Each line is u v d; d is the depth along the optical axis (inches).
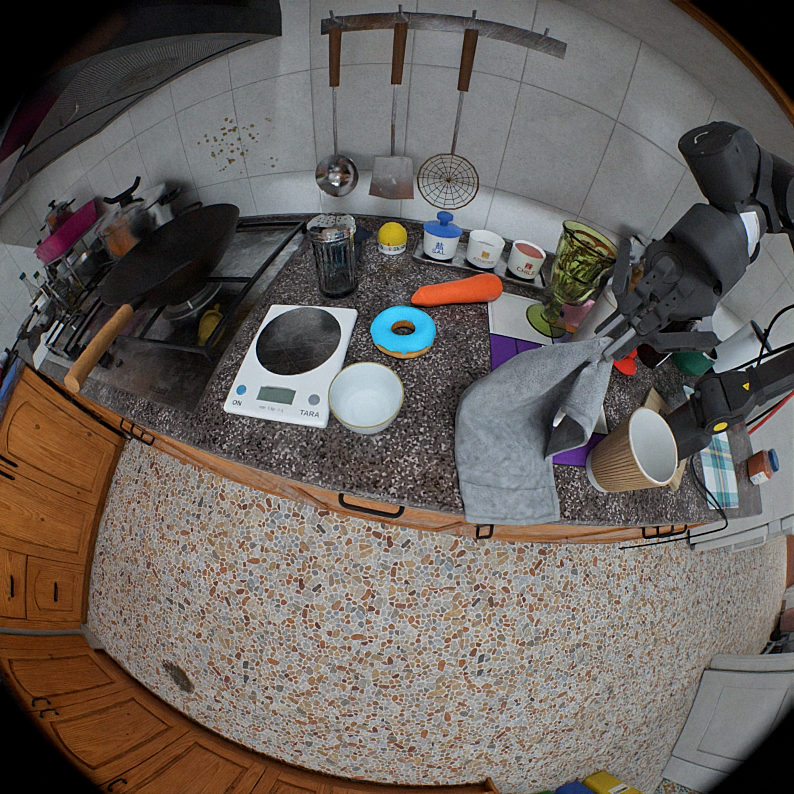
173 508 40.81
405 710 28.05
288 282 19.37
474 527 24.70
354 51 8.80
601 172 13.72
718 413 9.36
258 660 30.13
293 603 36.41
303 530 42.60
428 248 20.54
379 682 30.78
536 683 30.06
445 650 34.23
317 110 13.47
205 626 31.28
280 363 14.79
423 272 20.62
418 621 36.70
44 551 16.12
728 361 15.97
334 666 31.65
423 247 21.20
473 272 20.75
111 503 37.98
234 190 20.02
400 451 13.75
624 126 9.35
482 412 12.40
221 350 15.64
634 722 19.21
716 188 2.87
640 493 13.08
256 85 10.43
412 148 16.37
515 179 17.00
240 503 43.44
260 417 13.56
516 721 25.89
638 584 38.17
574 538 29.03
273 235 22.54
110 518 36.34
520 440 12.85
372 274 20.12
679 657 26.12
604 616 35.68
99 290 19.67
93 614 23.44
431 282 20.05
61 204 9.93
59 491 23.51
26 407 16.38
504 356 17.04
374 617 36.64
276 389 14.11
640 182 12.74
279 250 19.21
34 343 15.85
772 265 9.08
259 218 22.54
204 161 16.36
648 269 6.38
